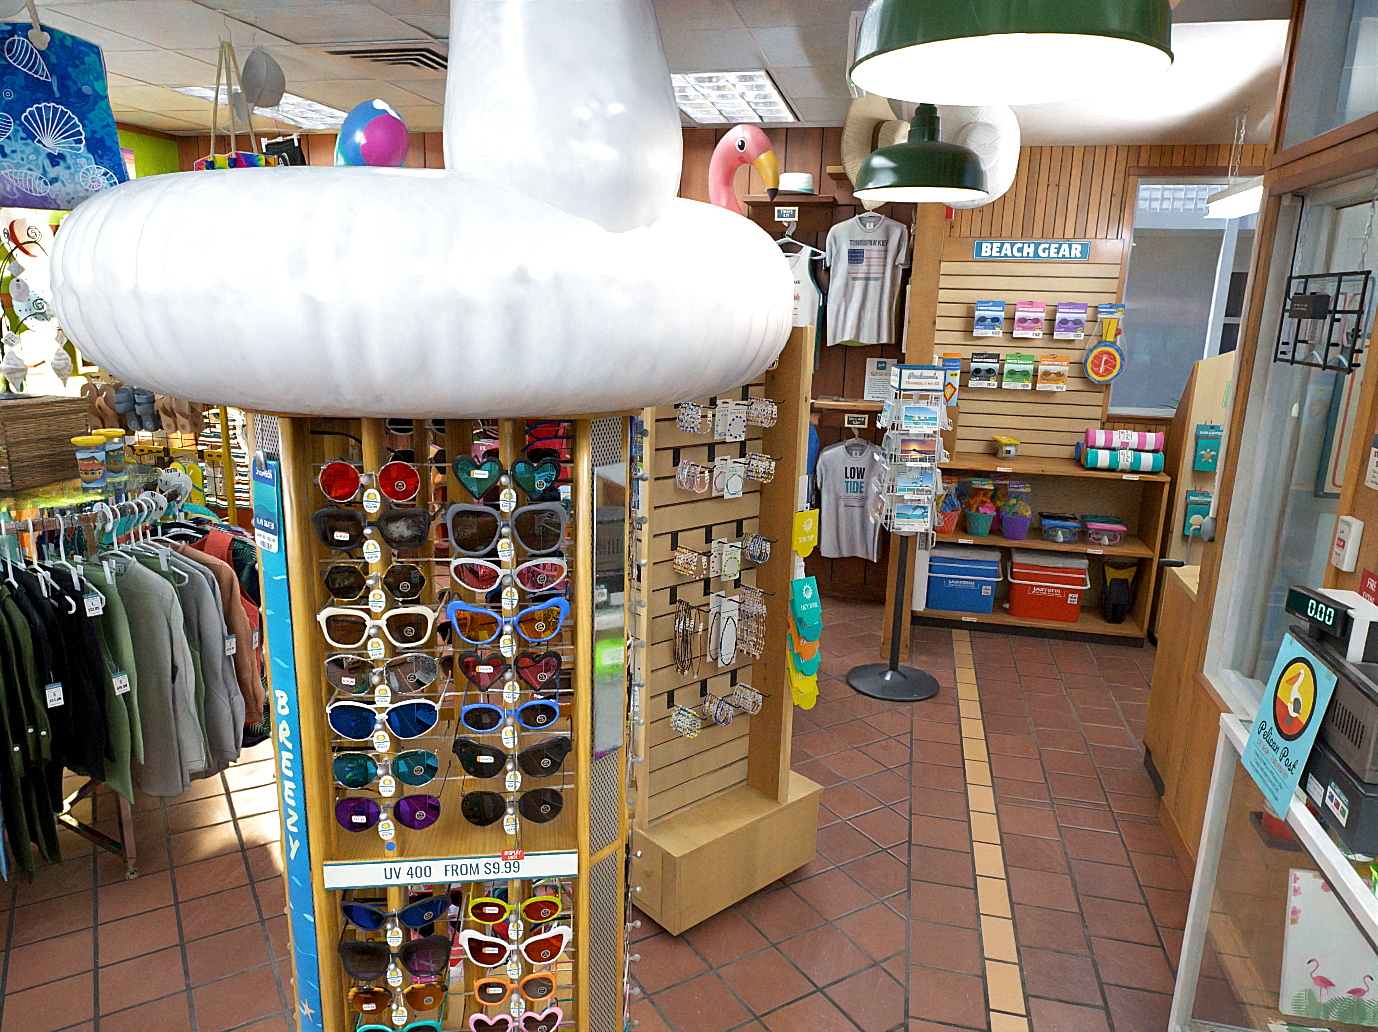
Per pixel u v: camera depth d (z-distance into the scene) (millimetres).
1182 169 4884
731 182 2489
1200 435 4793
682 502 2540
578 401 990
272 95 3450
